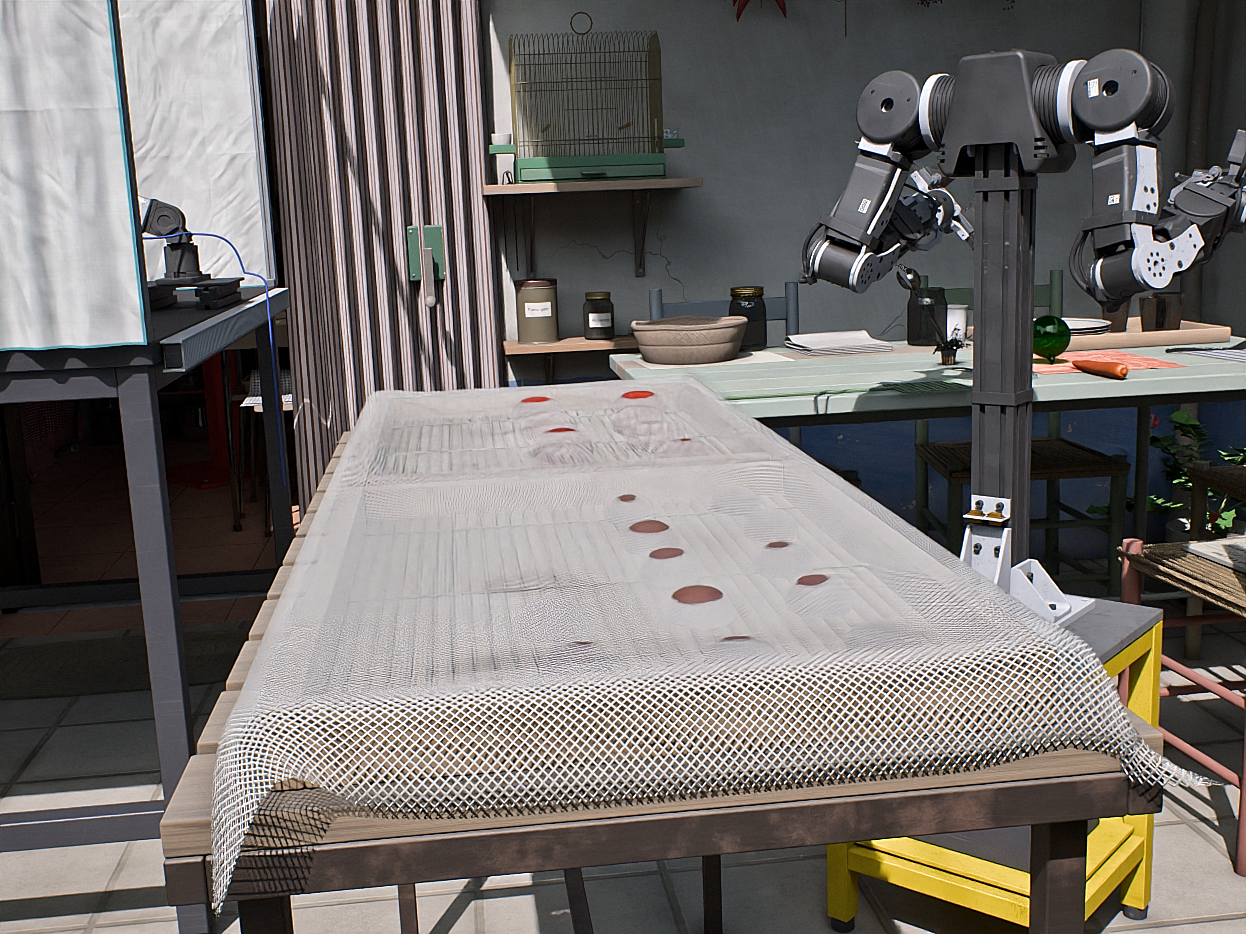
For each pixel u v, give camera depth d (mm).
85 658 3370
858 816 705
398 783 666
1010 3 3594
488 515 1139
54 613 3800
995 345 1831
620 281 3609
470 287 3505
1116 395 2299
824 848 2256
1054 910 762
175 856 667
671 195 3582
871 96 1872
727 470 1234
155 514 1898
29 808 2534
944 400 2264
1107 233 1668
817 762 693
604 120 3524
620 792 688
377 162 3393
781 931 2007
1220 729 2679
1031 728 734
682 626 833
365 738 691
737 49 3531
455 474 1259
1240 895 2056
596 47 3487
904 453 3797
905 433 3787
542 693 681
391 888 2181
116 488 5551
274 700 673
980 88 1756
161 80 3112
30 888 2228
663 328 2709
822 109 3587
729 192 3599
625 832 691
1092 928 1982
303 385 3486
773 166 3600
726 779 694
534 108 3497
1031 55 1731
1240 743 2609
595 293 3489
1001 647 711
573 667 710
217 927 2082
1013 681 700
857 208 1878
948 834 1916
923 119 1818
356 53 3378
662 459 1289
